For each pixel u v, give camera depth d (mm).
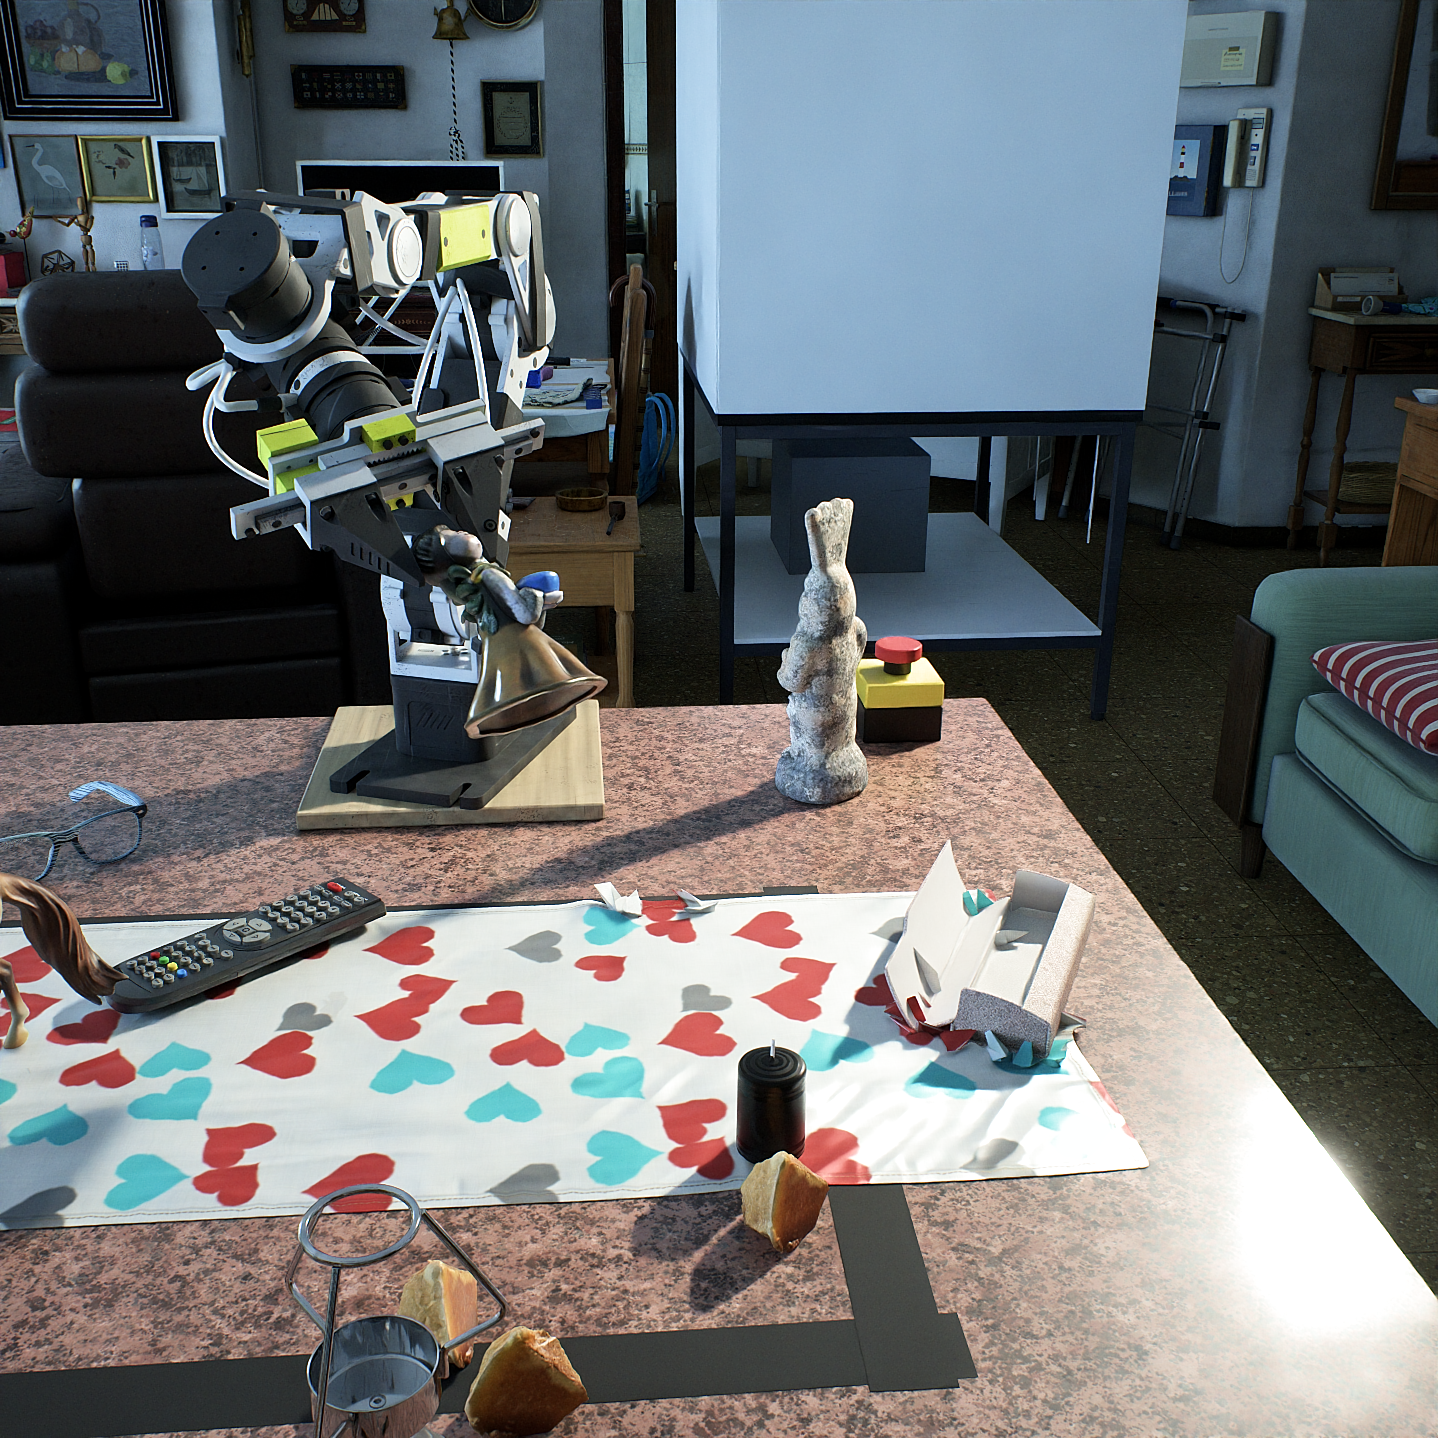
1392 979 2282
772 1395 625
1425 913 2179
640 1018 891
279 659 3112
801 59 3027
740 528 4457
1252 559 5040
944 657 4069
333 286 951
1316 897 2524
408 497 937
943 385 3289
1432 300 4887
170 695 3055
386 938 978
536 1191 744
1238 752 2749
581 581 3011
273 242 863
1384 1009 2430
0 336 5016
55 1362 640
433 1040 868
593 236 5974
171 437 2822
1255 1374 637
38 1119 797
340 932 965
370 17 5545
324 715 3165
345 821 1131
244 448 2875
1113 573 3499
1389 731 2419
